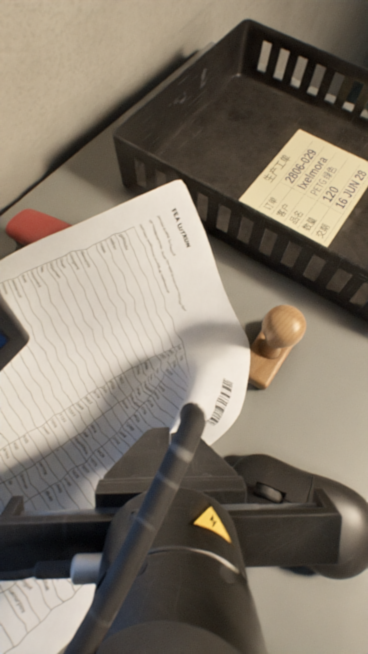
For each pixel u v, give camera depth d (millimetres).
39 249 304
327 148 470
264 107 497
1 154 391
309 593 279
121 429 310
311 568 265
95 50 421
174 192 314
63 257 303
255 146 465
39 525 168
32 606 238
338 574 262
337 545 178
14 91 367
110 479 190
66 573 156
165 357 342
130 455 226
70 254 302
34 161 432
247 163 453
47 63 380
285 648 265
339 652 266
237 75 519
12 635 225
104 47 429
